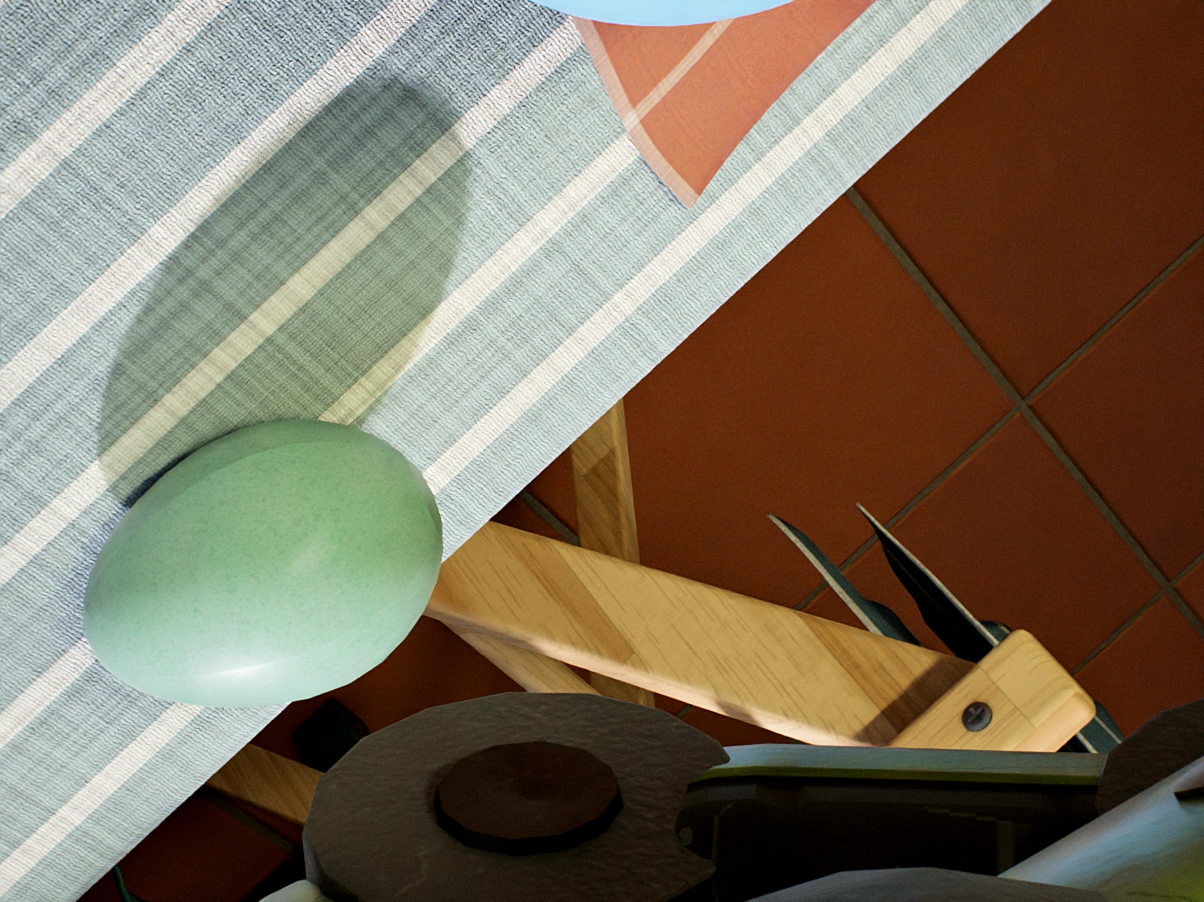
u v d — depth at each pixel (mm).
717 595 812
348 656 580
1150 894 51
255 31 553
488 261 614
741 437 1980
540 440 653
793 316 1935
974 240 1975
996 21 643
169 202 567
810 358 1967
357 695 1950
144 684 583
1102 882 53
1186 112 2001
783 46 617
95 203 559
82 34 536
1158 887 51
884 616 1094
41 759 638
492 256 614
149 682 582
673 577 825
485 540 872
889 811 86
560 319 634
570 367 644
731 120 622
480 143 595
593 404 654
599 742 91
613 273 633
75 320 573
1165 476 2231
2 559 599
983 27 643
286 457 576
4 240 554
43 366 576
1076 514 2206
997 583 2210
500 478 654
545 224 616
